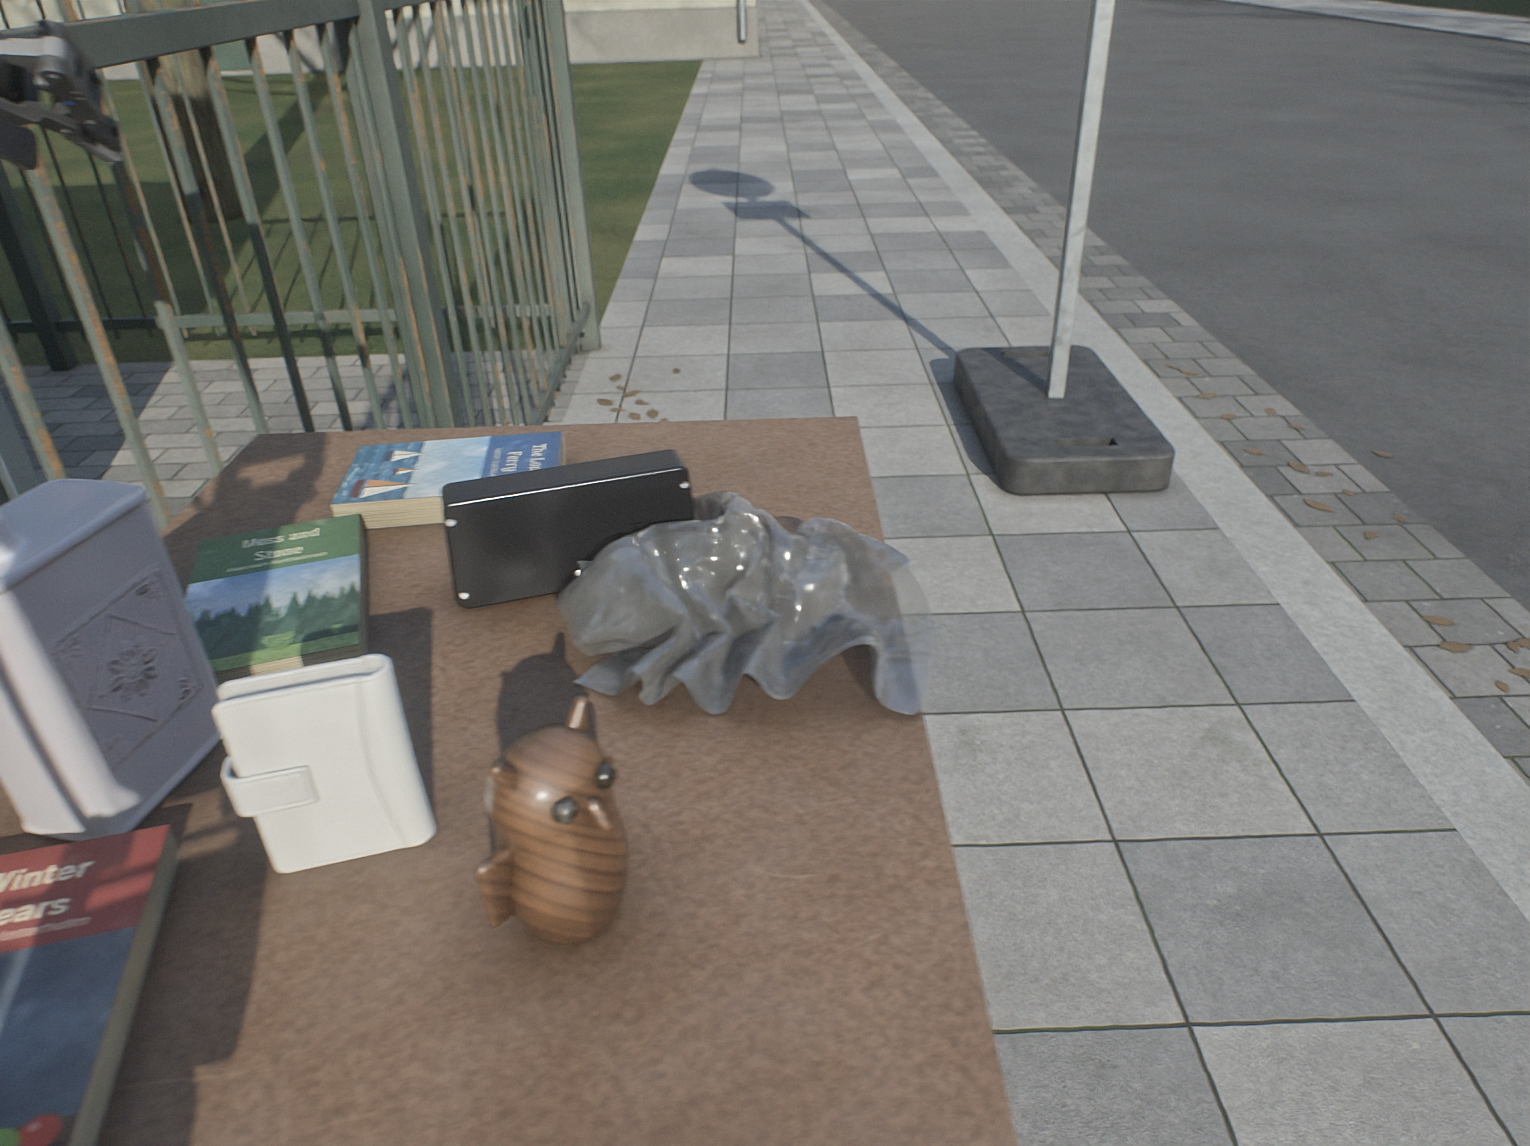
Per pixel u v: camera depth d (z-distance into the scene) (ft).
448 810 1.789
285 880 1.662
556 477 2.265
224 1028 1.434
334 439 3.155
